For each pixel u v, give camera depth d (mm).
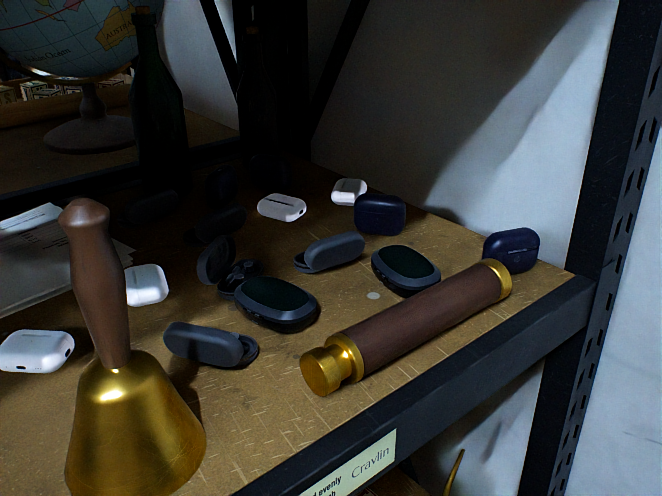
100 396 383
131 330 571
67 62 918
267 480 416
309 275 657
